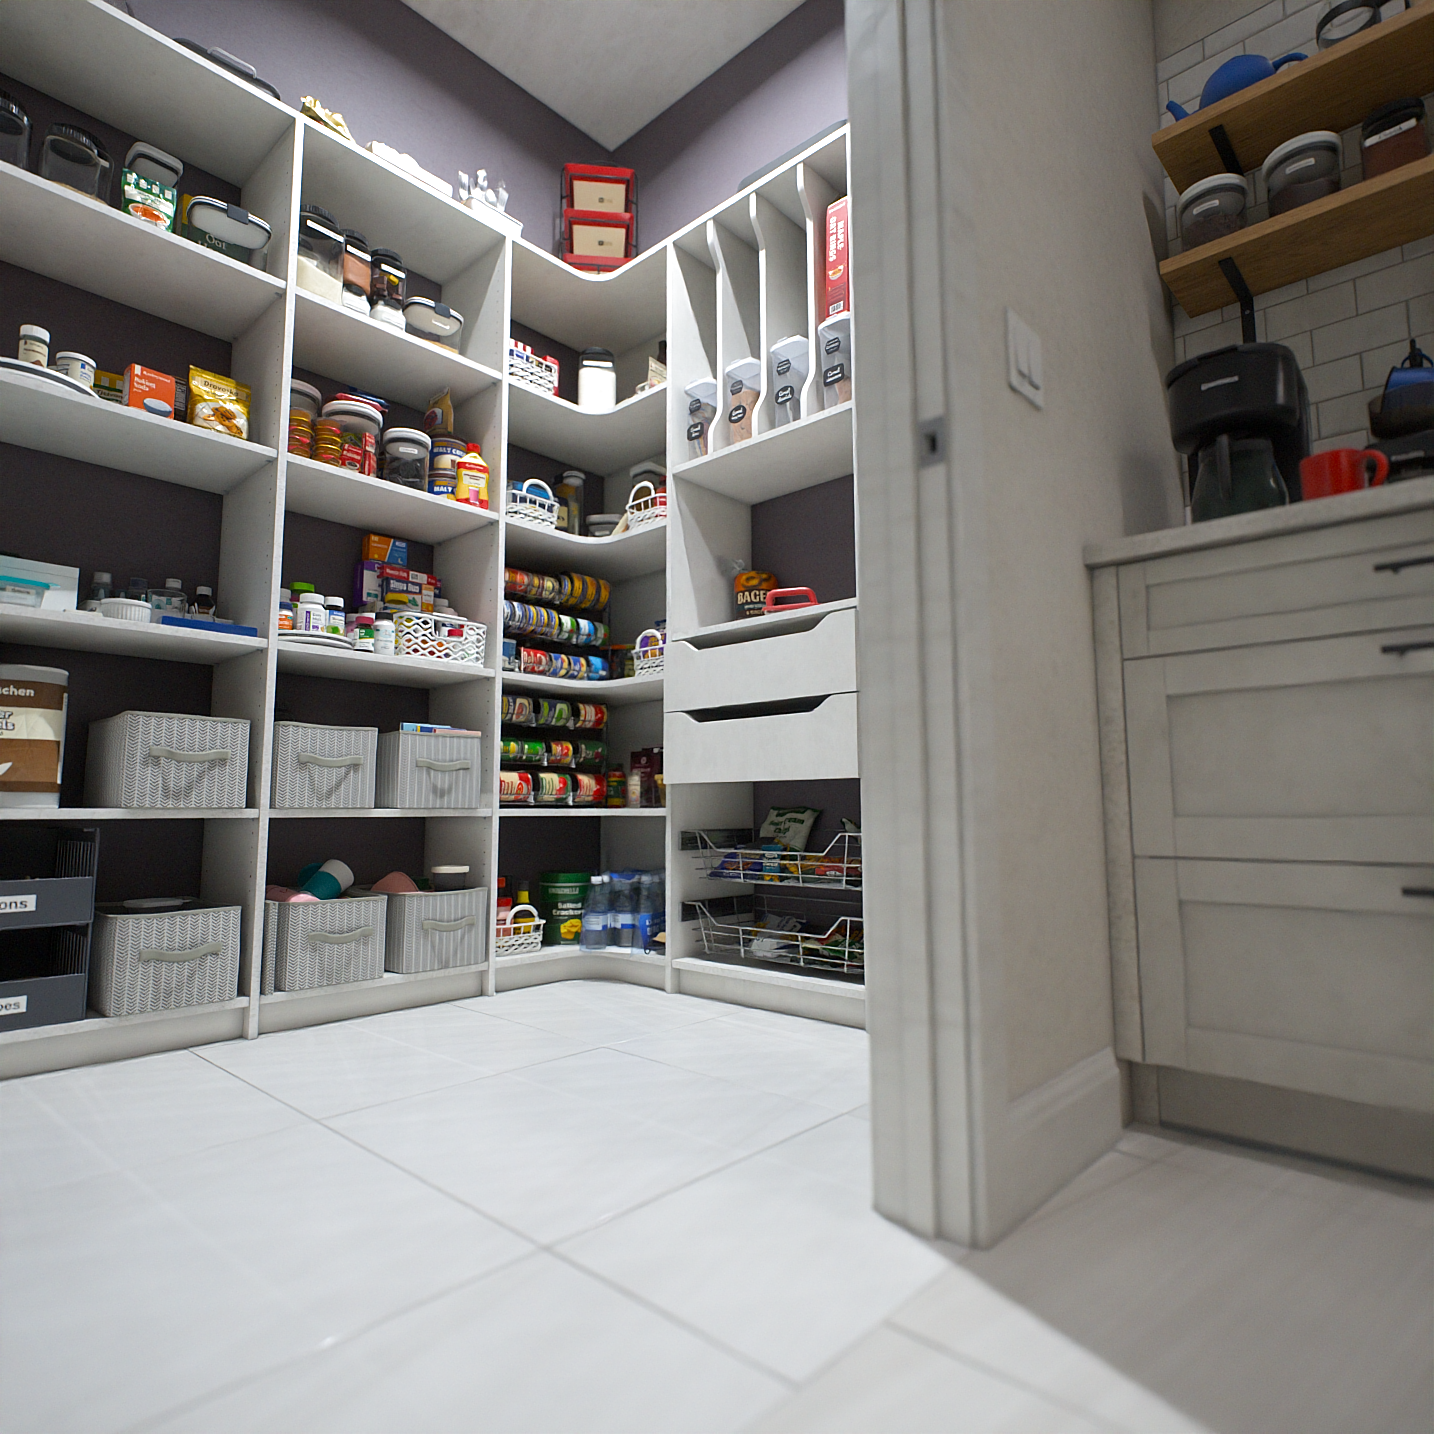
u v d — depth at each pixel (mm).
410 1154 1262
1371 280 1704
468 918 2294
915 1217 1022
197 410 1972
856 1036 1917
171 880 2125
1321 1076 1176
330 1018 2060
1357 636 1186
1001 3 1338
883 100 1176
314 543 2444
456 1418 712
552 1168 1211
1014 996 1112
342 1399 735
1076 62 1586
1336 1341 812
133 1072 1662
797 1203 1101
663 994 2360
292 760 2001
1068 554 1369
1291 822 1221
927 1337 820
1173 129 1767
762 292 2388
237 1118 1411
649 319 3006
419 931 2198
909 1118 1036
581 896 2645
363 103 2655
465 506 2401
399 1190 1142
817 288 2278
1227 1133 1300
